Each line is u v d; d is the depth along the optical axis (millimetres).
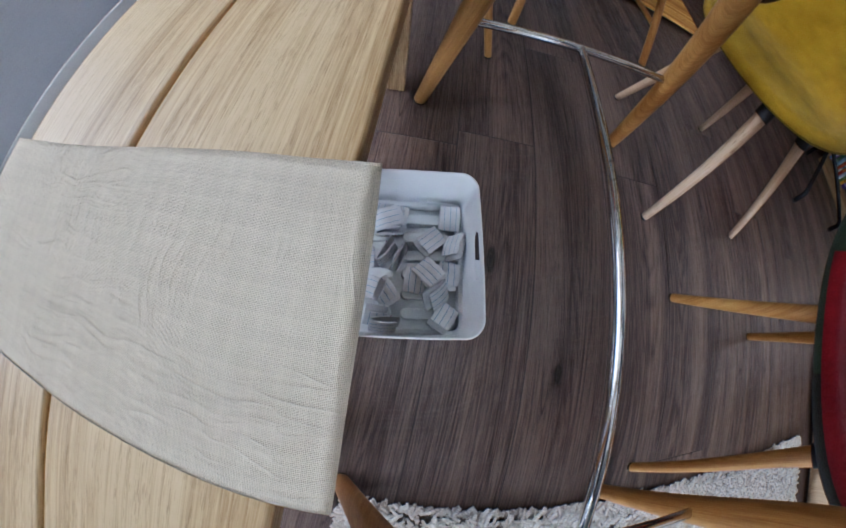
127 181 174
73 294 143
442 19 922
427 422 487
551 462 437
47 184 176
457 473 443
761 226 611
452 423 484
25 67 639
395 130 736
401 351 541
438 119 750
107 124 199
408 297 543
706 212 639
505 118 753
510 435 468
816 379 117
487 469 443
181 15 255
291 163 177
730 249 589
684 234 616
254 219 163
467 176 518
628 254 602
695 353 490
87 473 99
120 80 220
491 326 556
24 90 663
